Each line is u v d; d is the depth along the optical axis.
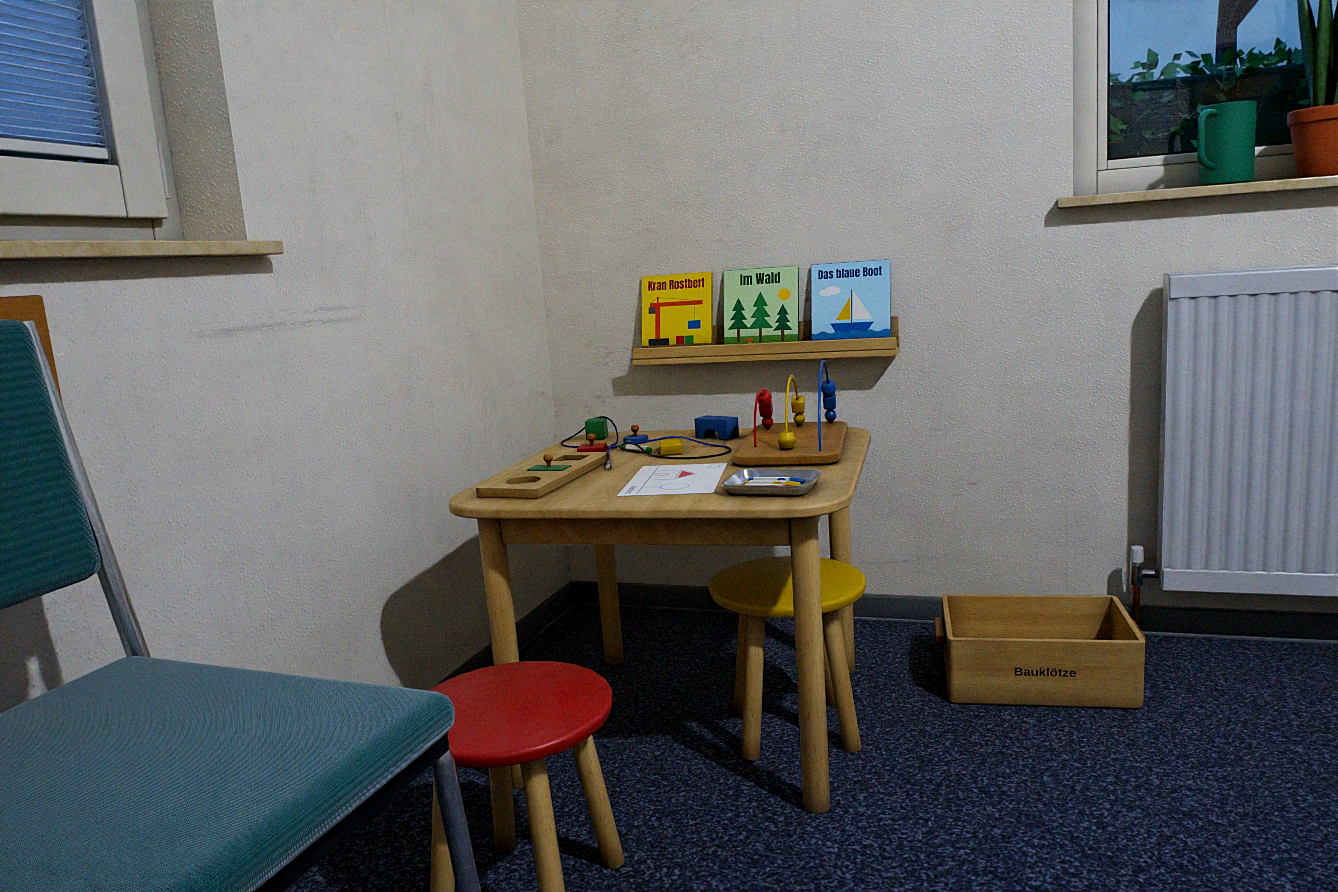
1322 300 1.691
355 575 1.626
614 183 2.185
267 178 1.435
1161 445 1.865
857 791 1.487
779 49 2.007
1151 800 1.402
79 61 1.260
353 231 1.627
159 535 1.247
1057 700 1.703
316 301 1.538
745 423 2.197
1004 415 2.006
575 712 1.205
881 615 2.171
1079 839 1.324
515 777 1.561
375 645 1.676
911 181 1.973
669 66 2.090
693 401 2.228
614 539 1.442
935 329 2.017
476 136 2.010
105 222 1.305
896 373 2.062
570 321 2.290
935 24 1.899
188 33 1.359
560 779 1.588
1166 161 1.922
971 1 1.869
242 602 1.383
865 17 1.939
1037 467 2.005
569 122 2.191
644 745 1.683
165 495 1.256
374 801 0.770
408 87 1.779
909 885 1.255
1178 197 1.785
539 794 1.165
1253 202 1.780
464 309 1.962
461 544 1.945
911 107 1.945
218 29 1.344
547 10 2.155
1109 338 1.909
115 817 0.667
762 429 1.803
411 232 1.787
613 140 2.166
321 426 1.548
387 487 1.713
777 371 2.148
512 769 1.559
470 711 1.228
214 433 1.336
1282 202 1.765
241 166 1.386
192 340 1.300
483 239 2.035
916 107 1.942
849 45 1.960
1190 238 1.827
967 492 2.063
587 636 2.212
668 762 1.618
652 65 2.102
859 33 1.949
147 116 1.344
